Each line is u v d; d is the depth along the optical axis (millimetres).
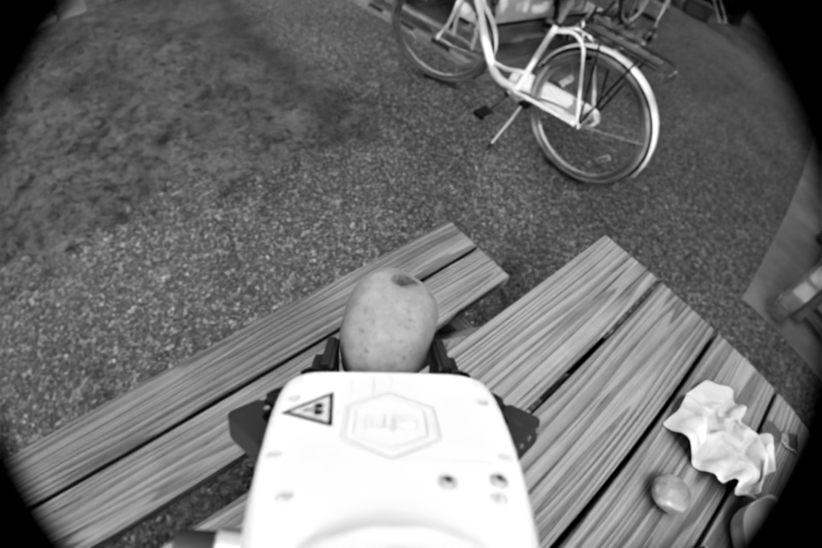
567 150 2262
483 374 550
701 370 593
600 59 1575
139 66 2340
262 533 101
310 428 144
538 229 1823
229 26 2798
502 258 1687
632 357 594
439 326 951
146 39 2585
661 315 652
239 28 2787
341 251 1606
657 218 1996
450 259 1061
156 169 1773
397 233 1703
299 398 166
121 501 630
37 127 1891
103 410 719
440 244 1089
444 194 1892
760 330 1624
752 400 568
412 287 254
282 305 1423
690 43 4203
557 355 582
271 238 1603
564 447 500
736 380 588
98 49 2465
